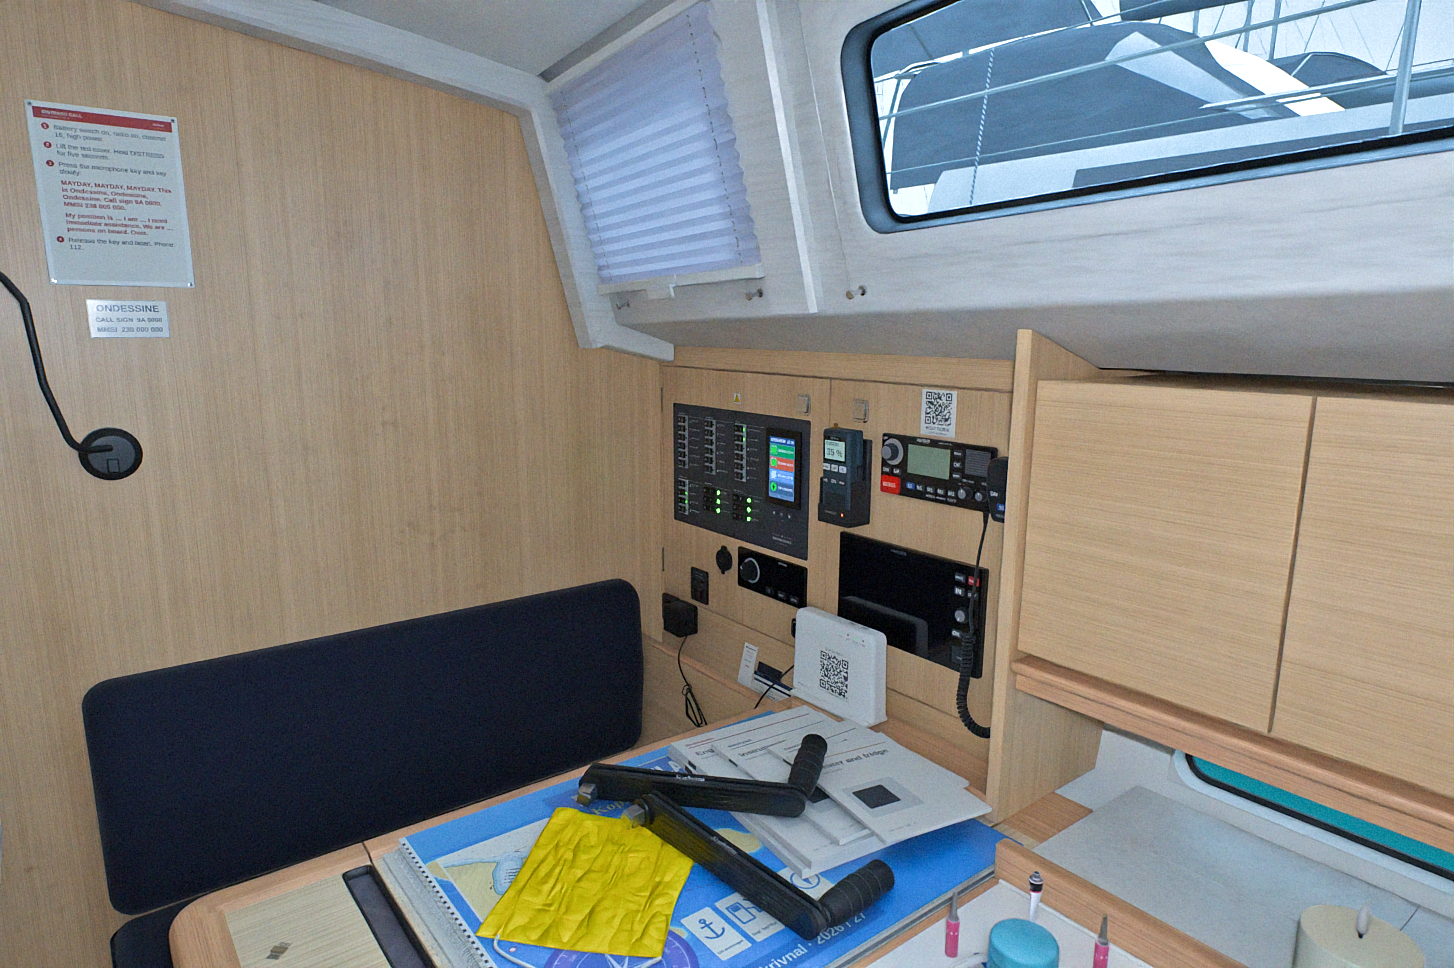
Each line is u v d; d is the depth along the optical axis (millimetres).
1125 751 1123
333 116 1300
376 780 1413
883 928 857
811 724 1228
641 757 1190
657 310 1429
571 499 1644
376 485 1421
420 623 1456
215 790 1262
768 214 1070
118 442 1182
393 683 1411
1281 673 773
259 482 1315
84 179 1132
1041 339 928
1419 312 624
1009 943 517
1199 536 816
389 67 1291
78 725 1223
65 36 1101
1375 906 876
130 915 1299
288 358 1313
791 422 1423
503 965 805
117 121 1143
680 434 1675
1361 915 611
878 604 1302
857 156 950
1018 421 939
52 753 1209
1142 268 734
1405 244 580
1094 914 836
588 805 1053
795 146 1016
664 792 1044
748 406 1511
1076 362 975
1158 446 837
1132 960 805
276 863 1353
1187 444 815
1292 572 765
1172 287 719
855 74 927
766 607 1535
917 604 1242
